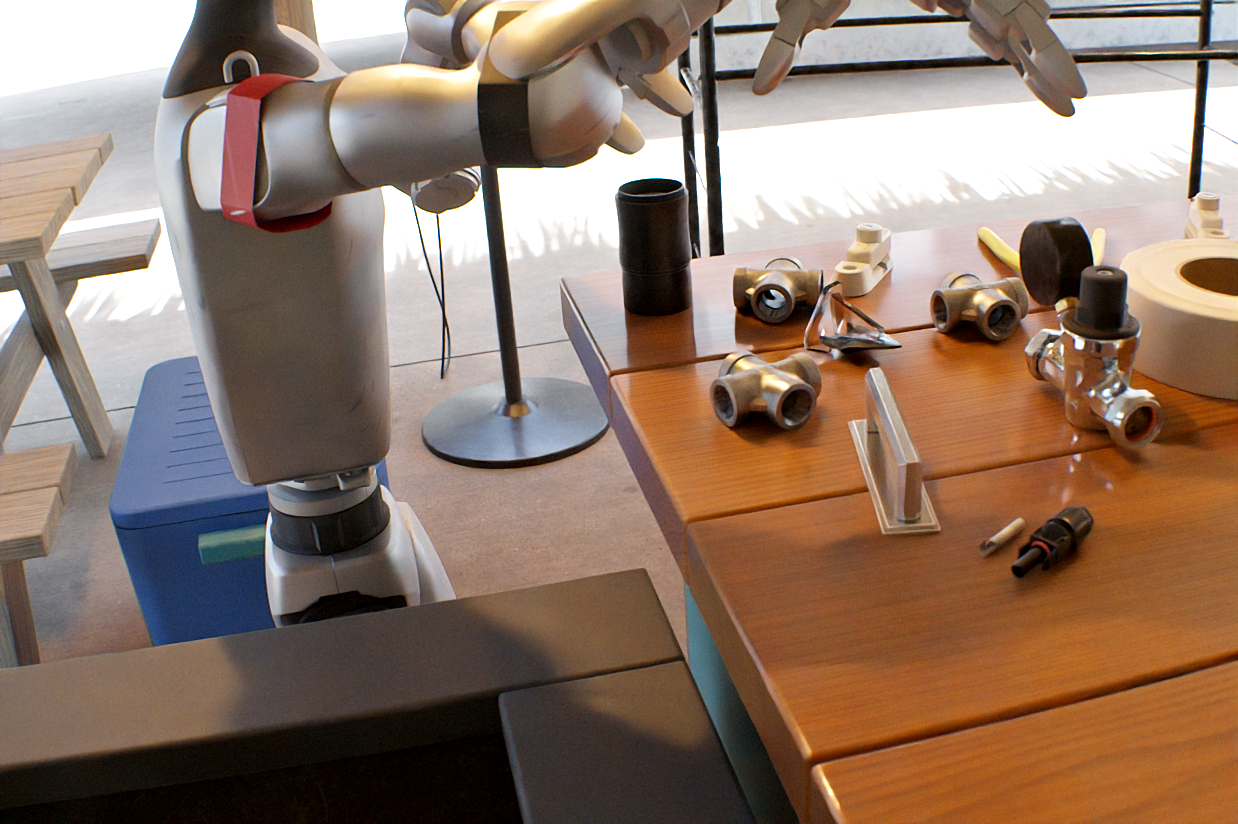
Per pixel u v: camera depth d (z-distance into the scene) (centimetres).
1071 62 65.8
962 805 49.2
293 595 98.1
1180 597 60.1
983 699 54.8
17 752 67.4
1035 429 76.6
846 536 67.4
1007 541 65.8
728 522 69.5
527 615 77.1
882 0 608.6
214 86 80.5
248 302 84.5
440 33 96.5
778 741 56.6
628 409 82.8
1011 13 66.5
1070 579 62.3
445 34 96.2
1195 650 56.3
